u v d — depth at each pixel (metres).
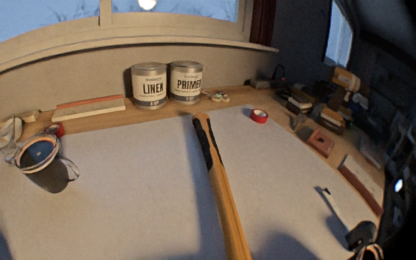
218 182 0.206
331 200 0.155
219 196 0.187
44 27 0.380
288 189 0.209
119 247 0.139
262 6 0.536
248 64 0.683
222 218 0.160
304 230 0.134
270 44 0.644
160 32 0.526
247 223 0.169
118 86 0.523
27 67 0.352
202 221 0.179
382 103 2.056
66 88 0.450
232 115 0.433
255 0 0.550
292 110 0.474
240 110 0.462
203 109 0.465
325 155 0.264
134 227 0.168
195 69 0.432
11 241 0.083
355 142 0.296
